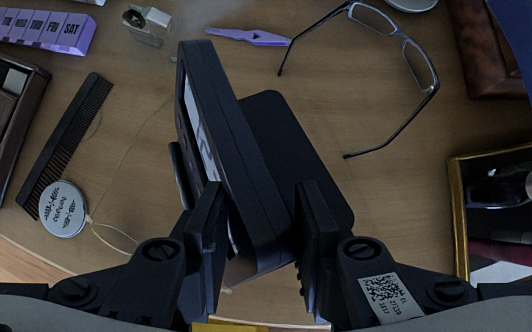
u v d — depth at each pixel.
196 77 0.116
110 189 0.218
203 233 0.058
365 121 0.251
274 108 0.182
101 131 0.253
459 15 0.293
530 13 0.195
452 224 0.180
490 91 0.225
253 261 0.063
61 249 0.178
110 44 0.315
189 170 0.139
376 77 0.278
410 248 0.174
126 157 0.238
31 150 0.235
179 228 0.069
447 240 0.172
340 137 0.244
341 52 0.298
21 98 0.244
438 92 0.261
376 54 0.294
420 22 0.315
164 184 0.224
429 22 0.314
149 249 0.052
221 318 0.152
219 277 0.063
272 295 0.163
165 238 0.056
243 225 0.068
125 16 0.277
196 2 0.347
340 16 0.326
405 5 0.323
